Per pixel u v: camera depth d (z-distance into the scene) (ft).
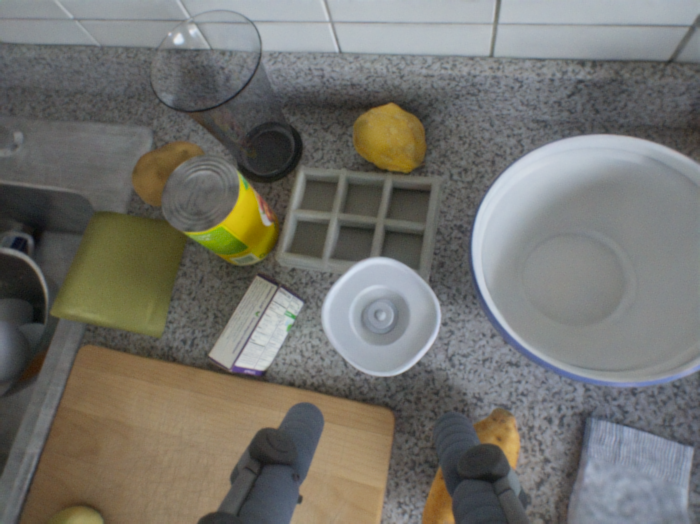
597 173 1.233
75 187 1.828
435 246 1.461
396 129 1.382
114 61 1.704
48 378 1.602
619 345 1.179
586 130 1.469
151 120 1.858
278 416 1.341
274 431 0.470
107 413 1.455
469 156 1.526
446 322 1.385
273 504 0.380
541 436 1.245
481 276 1.145
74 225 2.323
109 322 1.591
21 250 2.501
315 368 1.426
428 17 1.289
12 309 2.146
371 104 1.625
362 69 1.458
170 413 1.412
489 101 1.474
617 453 1.178
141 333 1.561
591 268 1.313
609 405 1.233
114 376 1.488
